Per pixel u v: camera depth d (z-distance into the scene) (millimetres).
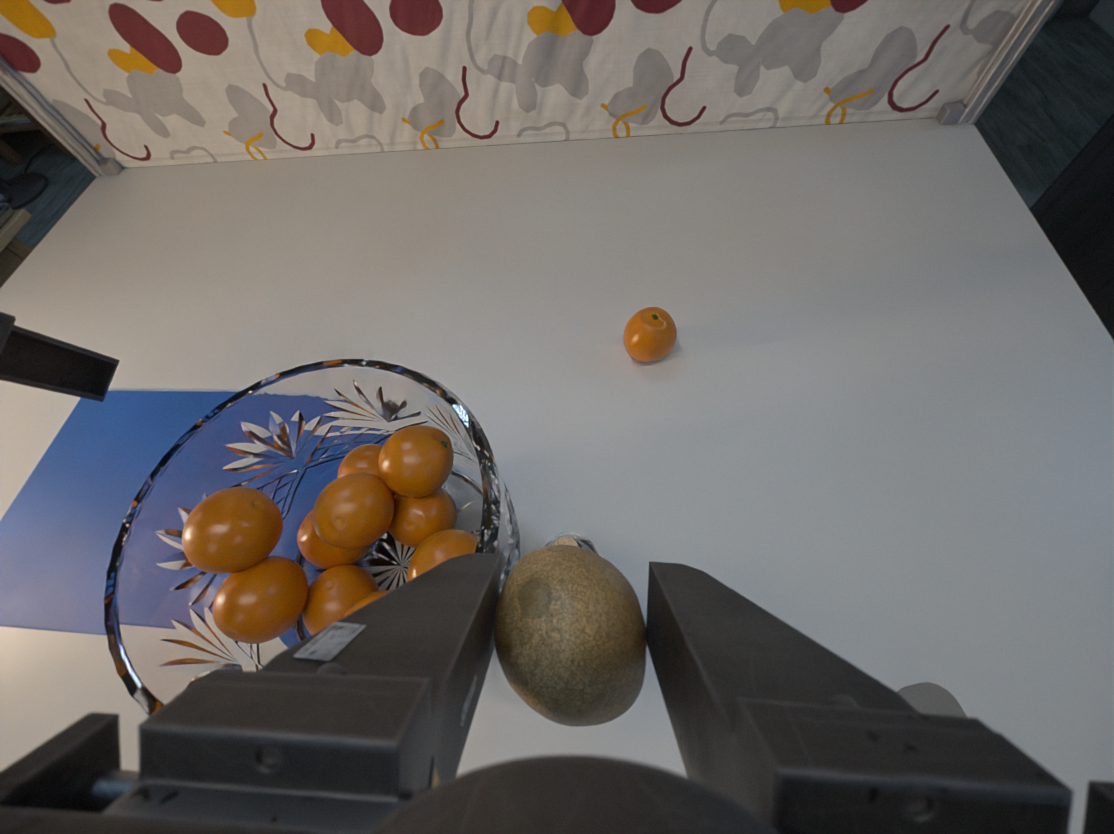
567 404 424
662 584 121
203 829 50
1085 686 286
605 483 383
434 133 630
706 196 541
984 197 494
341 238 574
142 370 501
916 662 301
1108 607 304
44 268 609
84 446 454
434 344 475
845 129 574
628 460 391
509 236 543
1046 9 457
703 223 520
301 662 82
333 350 486
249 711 60
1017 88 1731
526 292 497
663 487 376
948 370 400
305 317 514
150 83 599
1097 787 60
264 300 534
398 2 505
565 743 300
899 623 313
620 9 496
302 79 581
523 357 455
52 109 636
